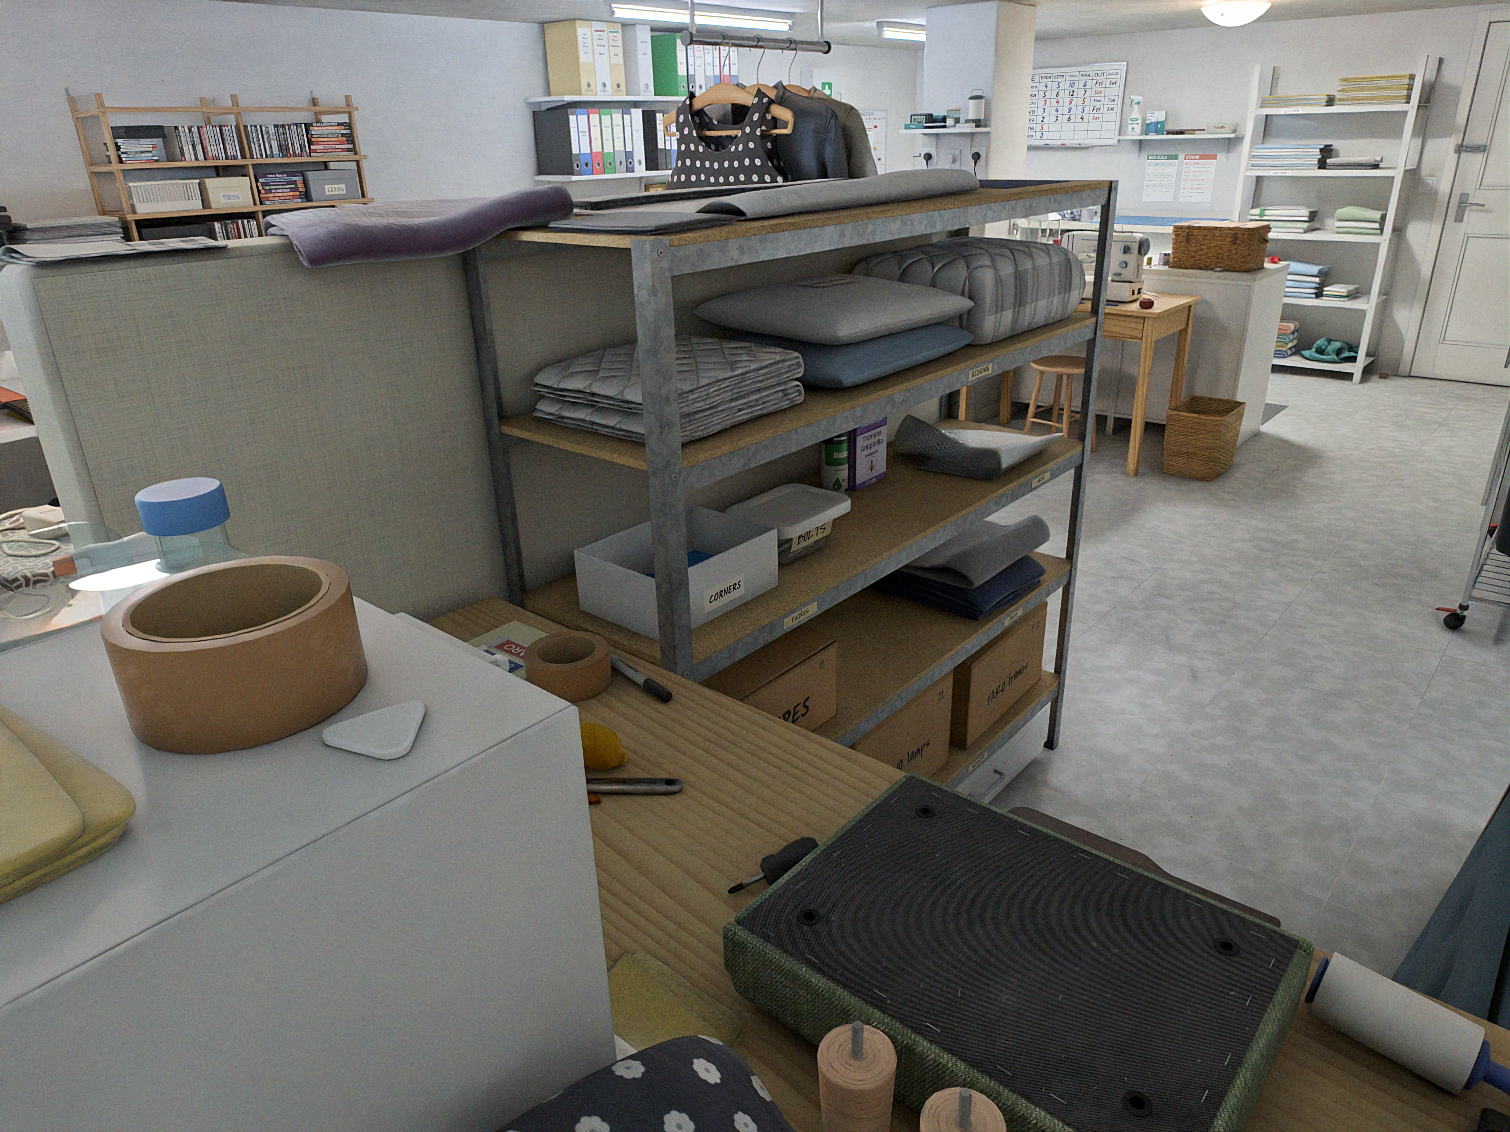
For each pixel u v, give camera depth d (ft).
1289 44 20.252
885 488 6.809
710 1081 1.527
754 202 4.582
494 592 5.281
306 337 4.216
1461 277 19.664
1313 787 8.118
